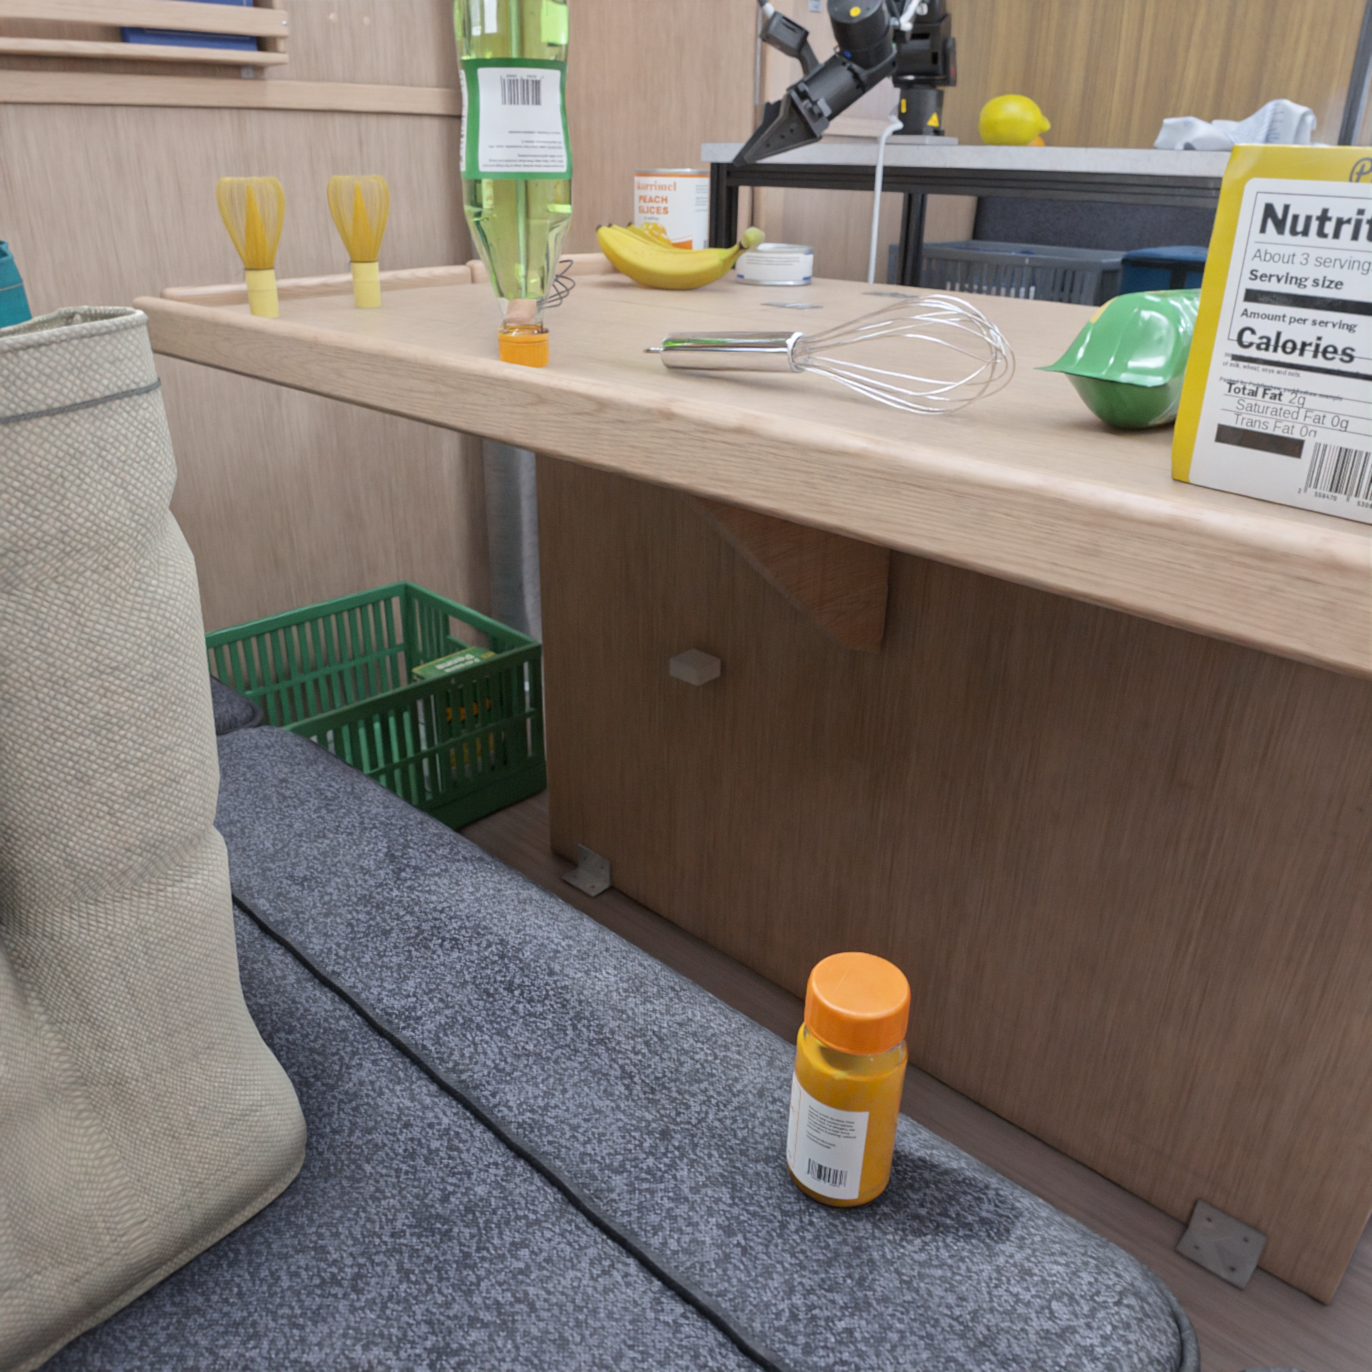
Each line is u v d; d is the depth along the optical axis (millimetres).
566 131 645
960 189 1438
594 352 762
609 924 1348
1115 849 903
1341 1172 847
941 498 437
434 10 1551
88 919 353
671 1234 434
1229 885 843
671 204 1234
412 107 1565
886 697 1019
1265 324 429
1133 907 907
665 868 1326
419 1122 477
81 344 301
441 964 574
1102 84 1815
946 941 1058
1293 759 781
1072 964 966
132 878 358
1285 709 775
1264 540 358
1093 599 407
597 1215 440
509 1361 378
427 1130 473
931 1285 414
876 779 1057
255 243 878
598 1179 459
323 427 1632
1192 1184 947
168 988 377
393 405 679
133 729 340
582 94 2206
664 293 1111
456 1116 484
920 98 1454
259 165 1443
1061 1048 1001
